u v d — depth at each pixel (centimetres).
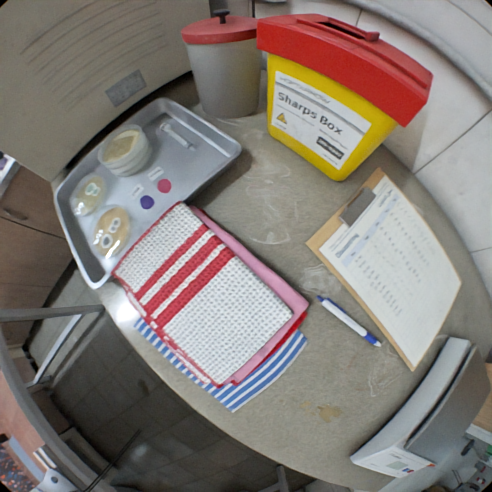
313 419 20.1
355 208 26.2
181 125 30.6
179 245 23.7
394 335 22.2
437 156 21.6
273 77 17.9
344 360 22.2
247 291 22.3
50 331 101.4
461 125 13.7
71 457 17.0
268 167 28.6
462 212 22.9
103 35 12.7
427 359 21.0
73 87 16.8
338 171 25.0
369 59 8.9
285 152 29.2
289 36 11.2
